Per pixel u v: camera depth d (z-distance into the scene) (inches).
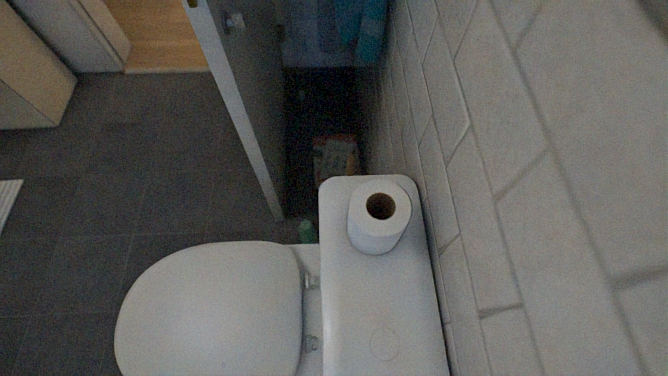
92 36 62.23
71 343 45.78
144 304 31.59
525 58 10.66
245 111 29.95
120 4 80.44
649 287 6.76
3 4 52.69
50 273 50.14
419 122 23.28
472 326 15.48
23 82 55.84
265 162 38.72
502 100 12.23
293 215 55.59
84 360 44.85
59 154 60.04
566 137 8.97
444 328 19.39
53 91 62.04
